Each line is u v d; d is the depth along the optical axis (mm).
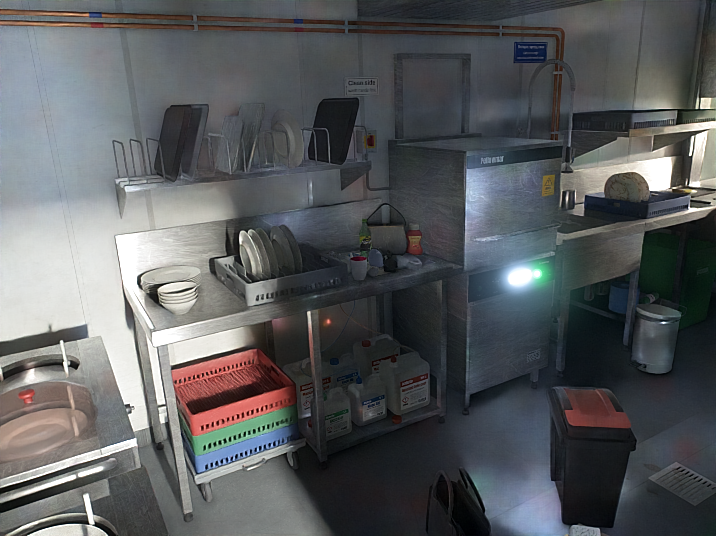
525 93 3761
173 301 2289
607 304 4063
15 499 1344
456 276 2948
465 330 2965
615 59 4119
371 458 2823
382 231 3074
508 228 2945
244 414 2524
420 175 3038
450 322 3068
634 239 3519
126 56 2522
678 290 3986
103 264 2684
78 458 1462
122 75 2533
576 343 4002
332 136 2804
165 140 2519
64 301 2637
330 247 3259
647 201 3832
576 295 4264
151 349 2900
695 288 4110
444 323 2926
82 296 2671
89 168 2556
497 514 2417
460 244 2847
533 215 3015
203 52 2682
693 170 4774
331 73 3034
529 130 3724
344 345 3509
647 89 4380
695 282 4087
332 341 3456
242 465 2560
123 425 1590
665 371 3532
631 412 3131
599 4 3906
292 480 2684
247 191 2955
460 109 3523
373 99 3199
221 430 2485
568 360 3757
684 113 3838
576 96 4008
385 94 3230
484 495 2533
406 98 3307
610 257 3440
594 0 2758
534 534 2300
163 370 2225
